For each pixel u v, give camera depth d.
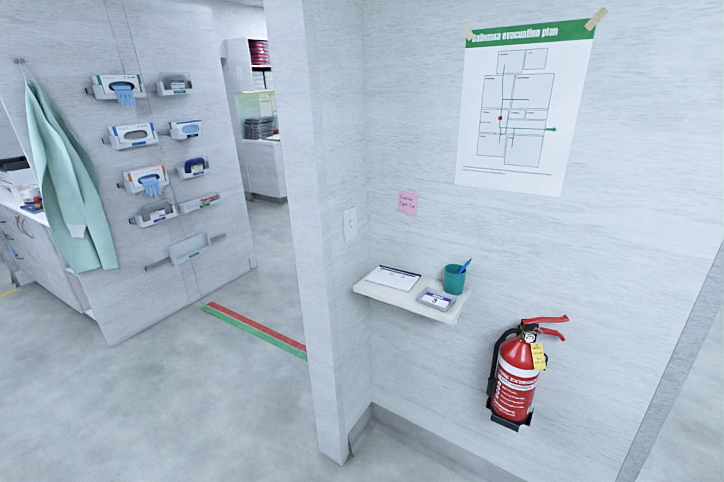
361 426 1.726
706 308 0.874
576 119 0.878
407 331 1.462
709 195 0.795
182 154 2.526
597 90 0.834
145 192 2.368
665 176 0.825
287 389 2.028
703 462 1.589
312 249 1.174
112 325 2.368
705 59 0.721
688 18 0.713
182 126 2.373
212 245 2.896
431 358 1.445
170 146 2.443
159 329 2.553
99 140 2.088
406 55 1.046
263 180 4.894
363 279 1.290
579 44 0.820
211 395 2.005
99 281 2.245
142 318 2.530
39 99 1.792
